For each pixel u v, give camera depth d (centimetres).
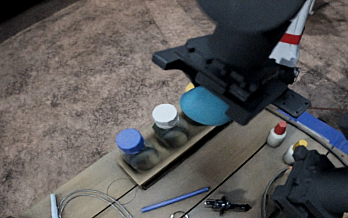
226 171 50.3
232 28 12.3
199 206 46.4
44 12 241.5
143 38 181.4
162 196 48.6
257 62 20.4
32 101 155.3
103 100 146.6
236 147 53.5
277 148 51.9
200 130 52.5
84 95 151.6
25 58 189.8
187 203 47.1
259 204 44.9
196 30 179.0
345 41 152.9
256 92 21.4
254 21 11.5
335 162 47.6
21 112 150.2
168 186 49.9
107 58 172.0
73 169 119.3
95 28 201.3
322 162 26.0
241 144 53.8
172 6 206.8
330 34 159.2
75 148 127.3
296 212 23.5
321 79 134.8
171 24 188.4
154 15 200.8
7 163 126.2
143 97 143.8
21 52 196.9
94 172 54.0
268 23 11.3
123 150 41.3
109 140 127.8
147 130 59.5
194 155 53.7
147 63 162.4
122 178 52.3
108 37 189.2
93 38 191.6
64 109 146.4
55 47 192.3
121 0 228.8
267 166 49.7
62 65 175.0
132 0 225.2
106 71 163.1
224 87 19.4
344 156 48.0
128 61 166.5
